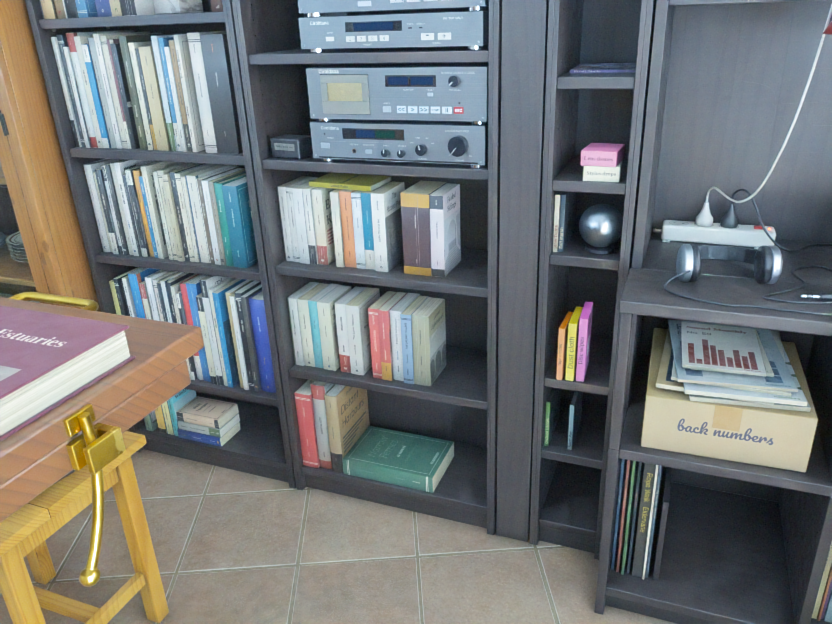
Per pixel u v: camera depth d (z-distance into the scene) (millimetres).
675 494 1818
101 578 1724
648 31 1226
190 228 1829
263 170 1643
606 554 1495
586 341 1522
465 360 1871
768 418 1279
